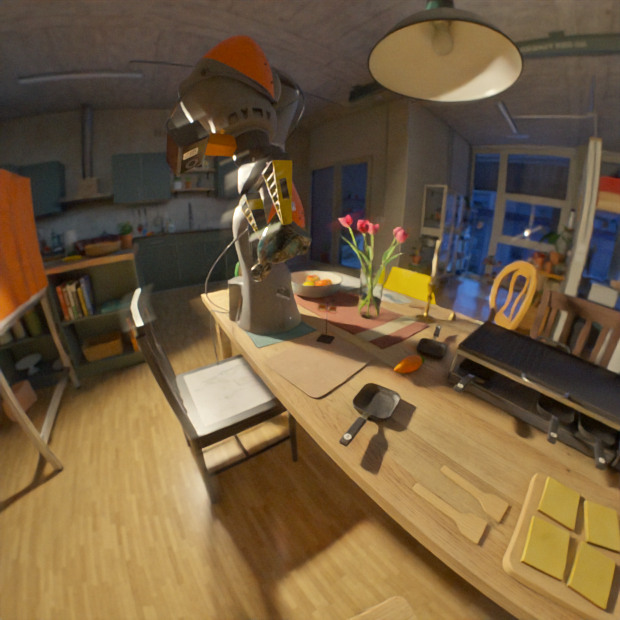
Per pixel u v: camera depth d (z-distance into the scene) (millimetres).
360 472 347
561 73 1195
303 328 839
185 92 238
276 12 1265
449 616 398
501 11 842
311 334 802
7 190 620
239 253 764
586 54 729
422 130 3073
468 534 226
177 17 1128
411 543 684
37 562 340
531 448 342
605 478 227
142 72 1791
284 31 1531
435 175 3607
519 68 330
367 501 880
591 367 391
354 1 1121
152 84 2113
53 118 1914
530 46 1031
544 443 344
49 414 842
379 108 3135
